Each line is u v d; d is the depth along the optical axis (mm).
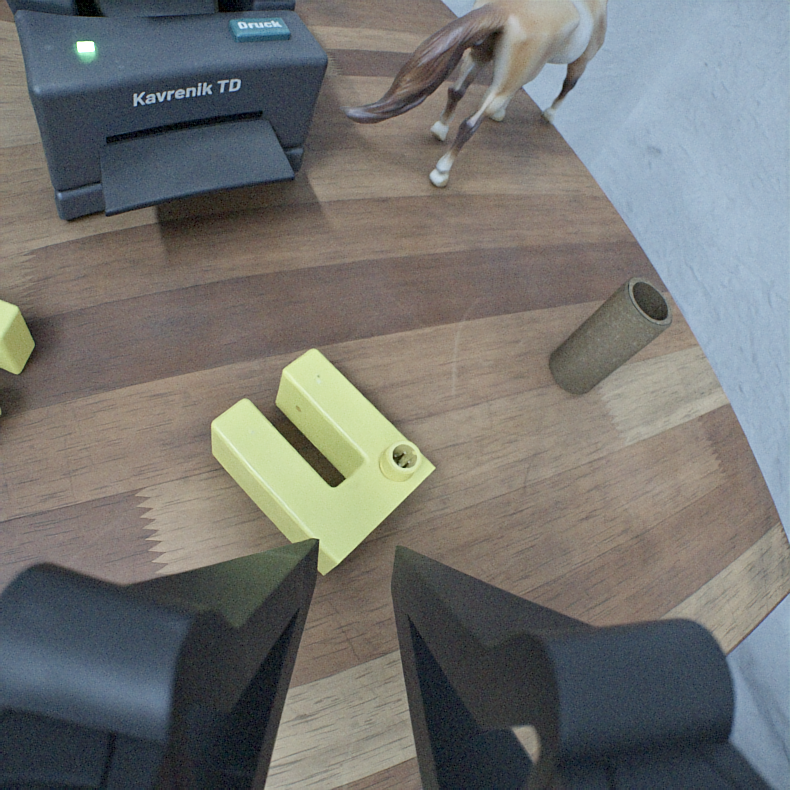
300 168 260
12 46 247
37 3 161
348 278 248
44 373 182
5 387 173
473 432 234
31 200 209
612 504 243
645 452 263
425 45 211
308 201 261
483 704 55
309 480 173
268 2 206
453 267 272
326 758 159
